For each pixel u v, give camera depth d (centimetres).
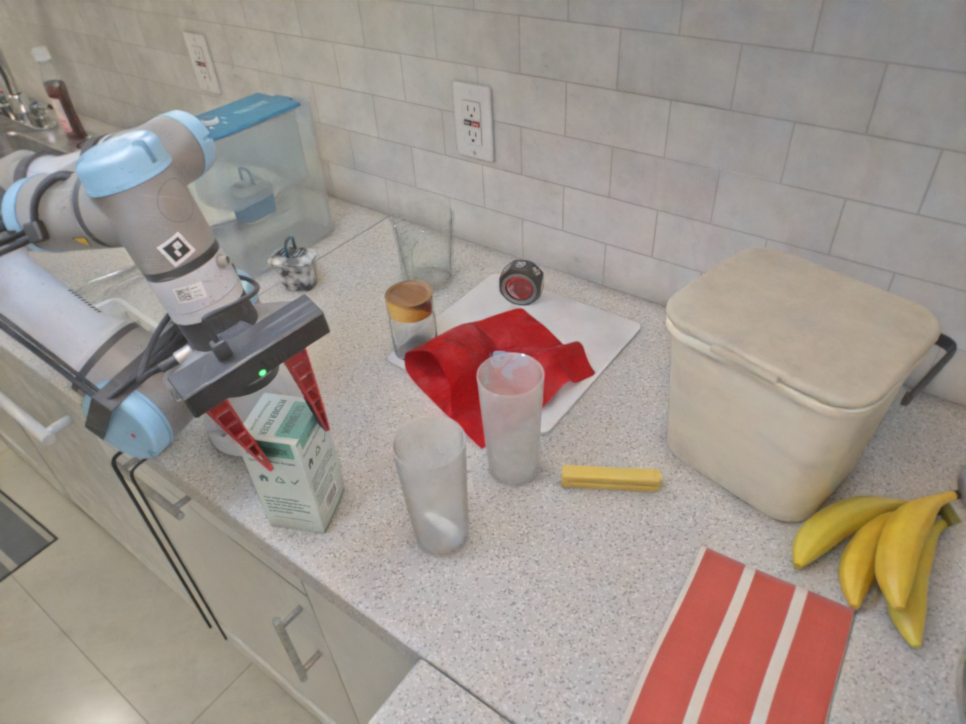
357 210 131.7
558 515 73.6
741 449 69.6
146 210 48.1
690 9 77.2
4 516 192.9
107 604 169.9
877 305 66.5
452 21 97.2
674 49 80.7
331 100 121.5
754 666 59.6
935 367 64.9
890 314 65.3
